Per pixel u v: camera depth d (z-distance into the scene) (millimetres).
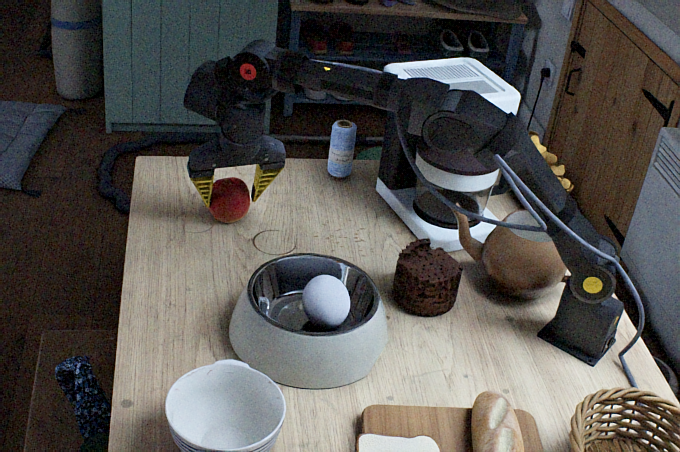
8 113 3046
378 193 1505
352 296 1195
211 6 2876
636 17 2576
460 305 1266
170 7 2857
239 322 1124
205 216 1391
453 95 1117
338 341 1078
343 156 1499
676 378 2177
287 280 1206
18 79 3410
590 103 2904
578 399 1120
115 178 2858
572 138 3049
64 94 3287
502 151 1073
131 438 989
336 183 1518
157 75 2987
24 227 2572
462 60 1437
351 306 1192
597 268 1116
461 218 1303
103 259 2485
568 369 1168
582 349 1194
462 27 3586
